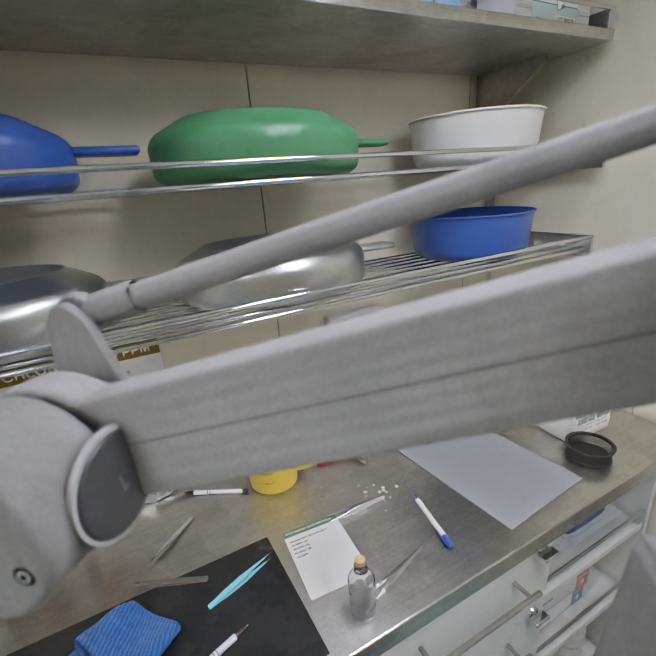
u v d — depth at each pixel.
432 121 0.863
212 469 0.196
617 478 0.838
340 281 0.728
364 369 0.164
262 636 0.591
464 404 0.163
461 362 0.157
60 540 0.165
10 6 0.522
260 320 0.661
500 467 0.891
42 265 0.695
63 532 0.166
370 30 0.705
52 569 0.163
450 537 0.732
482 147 0.769
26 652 0.595
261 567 0.699
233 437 0.187
